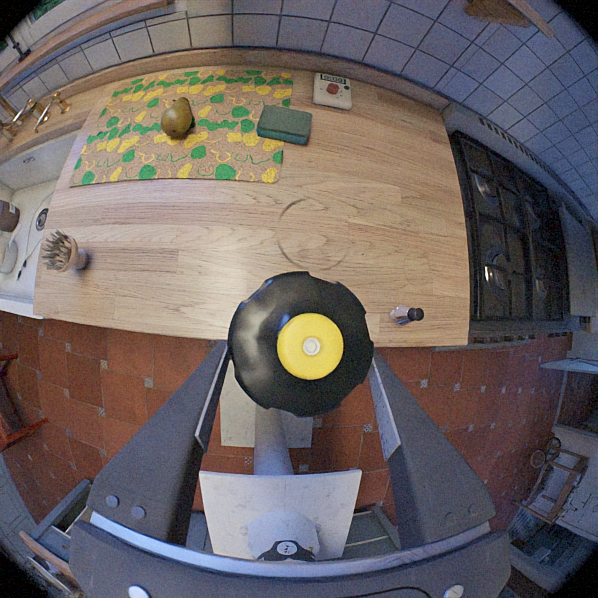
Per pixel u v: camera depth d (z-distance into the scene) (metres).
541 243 0.544
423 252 0.445
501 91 0.343
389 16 0.250
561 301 0.552
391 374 0.105
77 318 0.340
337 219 0.422
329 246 0.416
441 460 0.064
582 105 0.178
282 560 0.270
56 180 0.559
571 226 0.550
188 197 0.386
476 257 0.518
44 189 0.548
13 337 0.981
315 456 1.279
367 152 0.443
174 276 0.375
